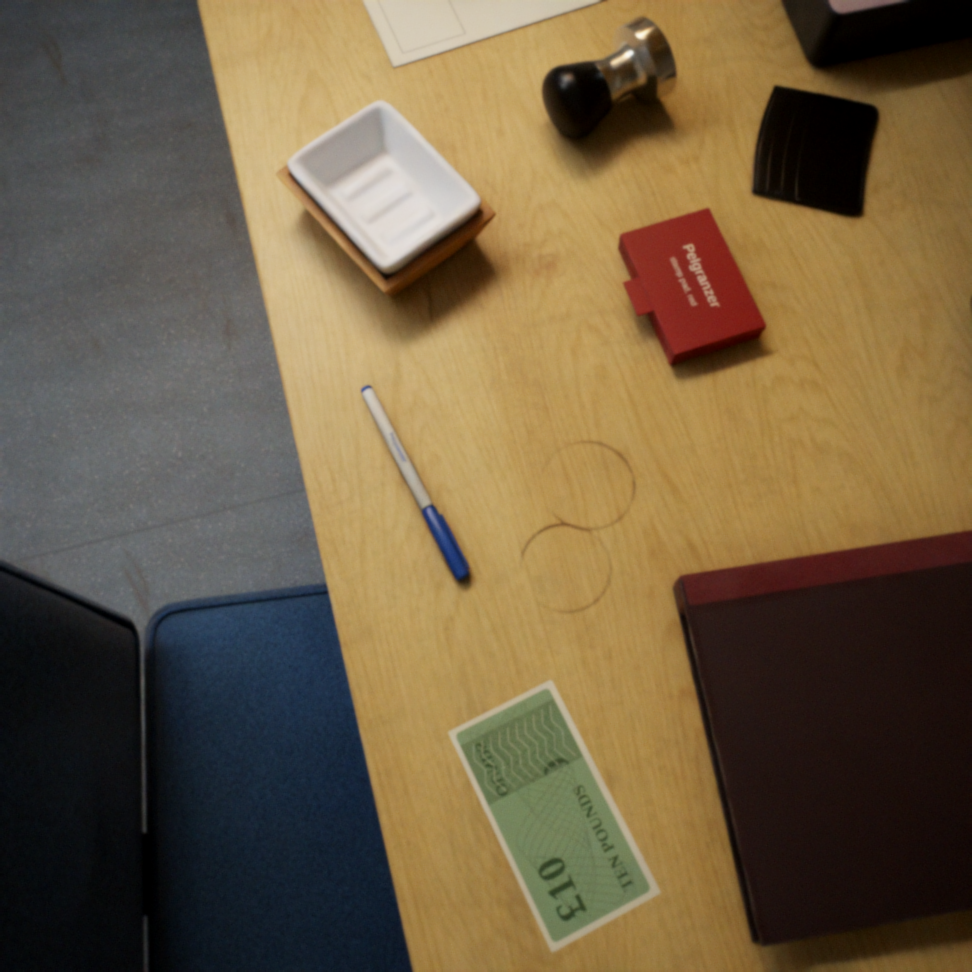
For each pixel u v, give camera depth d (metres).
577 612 0.627
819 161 0.731
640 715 0.606
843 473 0.658
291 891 0.817
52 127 1.623
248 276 1.535
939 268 0.709
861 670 0.594
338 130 0.686
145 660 0.895
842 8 0.775
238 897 0.812
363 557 0.638
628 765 0.597
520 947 0.564
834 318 0.695
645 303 0.679
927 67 0.766
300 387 0.676
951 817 0.567
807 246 0.714
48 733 0.680
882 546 0.619
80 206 1.574
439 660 0.617
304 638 0.887
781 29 0.777
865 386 0.678
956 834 0.564
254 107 0.751
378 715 0.606
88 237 1.556
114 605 1.367
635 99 0.755
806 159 0.732
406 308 0.696
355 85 0.758
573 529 0.644
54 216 1.568
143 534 1.400
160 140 1.616
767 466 0.659
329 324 0.692
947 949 0.565
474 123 0.747
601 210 0.723
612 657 0.618
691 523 0.646
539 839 0.582
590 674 0.614
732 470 0.658
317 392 0.675
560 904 0.570
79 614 0.755
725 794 0.589
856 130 0.740
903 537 0.644
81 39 1.681
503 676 0.614
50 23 1.692
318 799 0.840
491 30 0.774
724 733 0.581
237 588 1.375
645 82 0.721
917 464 0.660
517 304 0.698
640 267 0.687
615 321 0.694
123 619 0.847
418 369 0.681
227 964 0.797
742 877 0.574
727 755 0.577
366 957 0.806
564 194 0.727
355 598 0.629
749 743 0.580
